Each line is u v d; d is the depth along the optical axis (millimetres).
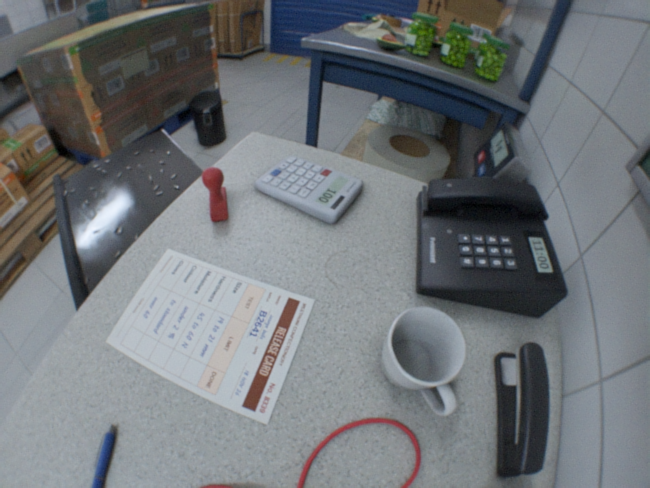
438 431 247
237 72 2820
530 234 346
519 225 362
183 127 1969
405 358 292
